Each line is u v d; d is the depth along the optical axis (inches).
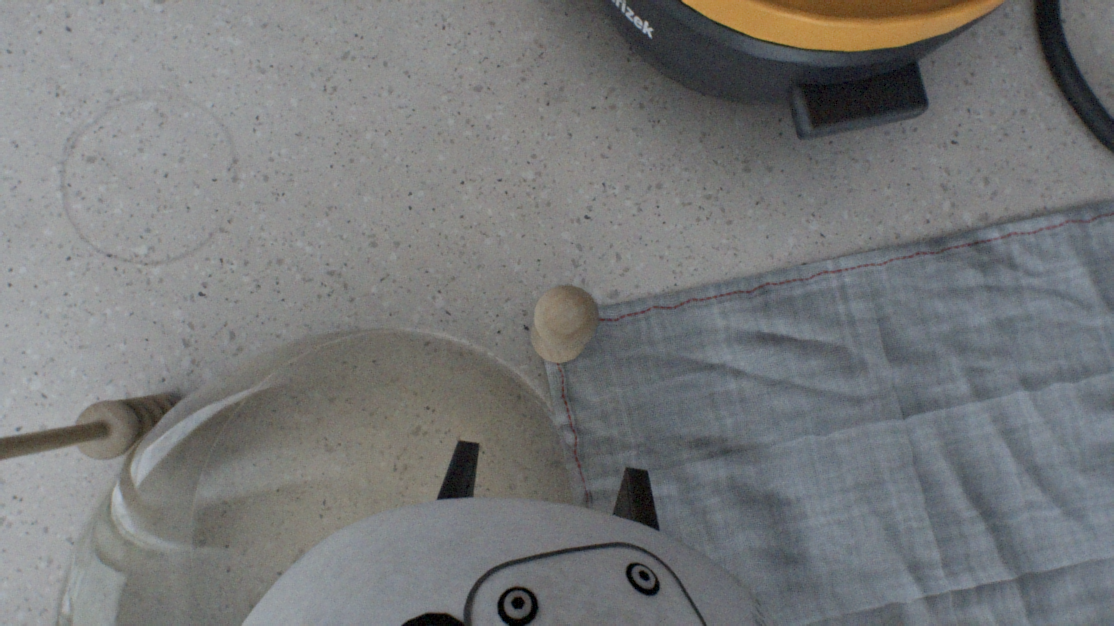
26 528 7.35
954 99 8.16
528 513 2.31
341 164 7.86
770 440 7.63
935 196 8.03
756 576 7.48
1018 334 7.84
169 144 7.83
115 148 7.80
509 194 7.88
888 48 5.76
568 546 2.12
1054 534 7.62
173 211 7.75
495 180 7.90
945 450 7.68
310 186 7.82
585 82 8.05
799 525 7.55
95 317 7.60
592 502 7.50
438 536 2.15
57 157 7.77
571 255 7.83
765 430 7.64
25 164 7.75
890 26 5.17
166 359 7.58
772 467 7.60
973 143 8.11
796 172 8.01
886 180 8.03
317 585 2.05
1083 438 7.74
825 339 7.77
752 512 7.55
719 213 7.93
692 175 7.97
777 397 7.69
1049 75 8.22
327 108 7.93
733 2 5.23
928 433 7.69
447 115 7.96
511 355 7.69
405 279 7.74
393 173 7.87
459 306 7.73
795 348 7.75
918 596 7.49
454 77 8.01
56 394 7.50
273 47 7.98
